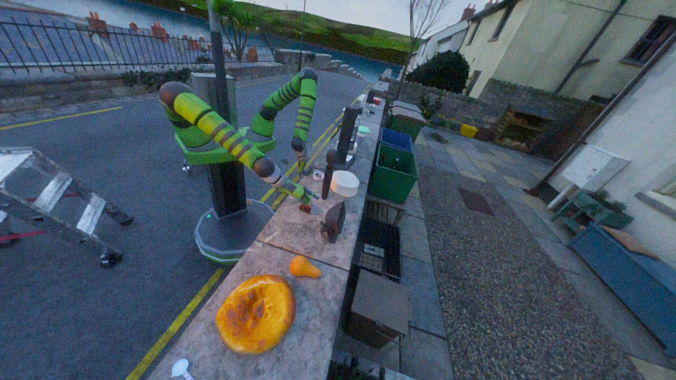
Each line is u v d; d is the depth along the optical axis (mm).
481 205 3300
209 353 532
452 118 7079
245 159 717
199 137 1075
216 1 896
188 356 519
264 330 573
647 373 1636
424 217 2738
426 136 5908
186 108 663
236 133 714
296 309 658
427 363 1394
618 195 2813
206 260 1572
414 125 2992
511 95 6376
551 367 1533
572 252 2751
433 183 3597
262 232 880
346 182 1180
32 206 1128
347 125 1278
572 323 1873
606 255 2388
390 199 1987
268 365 535
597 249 2487
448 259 2210
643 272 2067
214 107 1267
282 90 1170
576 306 2038
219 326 556
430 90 6814
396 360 1373
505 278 2149
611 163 2847
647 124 2732
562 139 6341
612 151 3032
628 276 2162
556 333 1762
